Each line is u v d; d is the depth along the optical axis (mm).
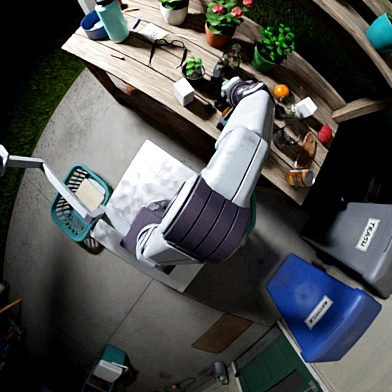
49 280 1375
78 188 1292
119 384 1548
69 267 1401
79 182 1378
